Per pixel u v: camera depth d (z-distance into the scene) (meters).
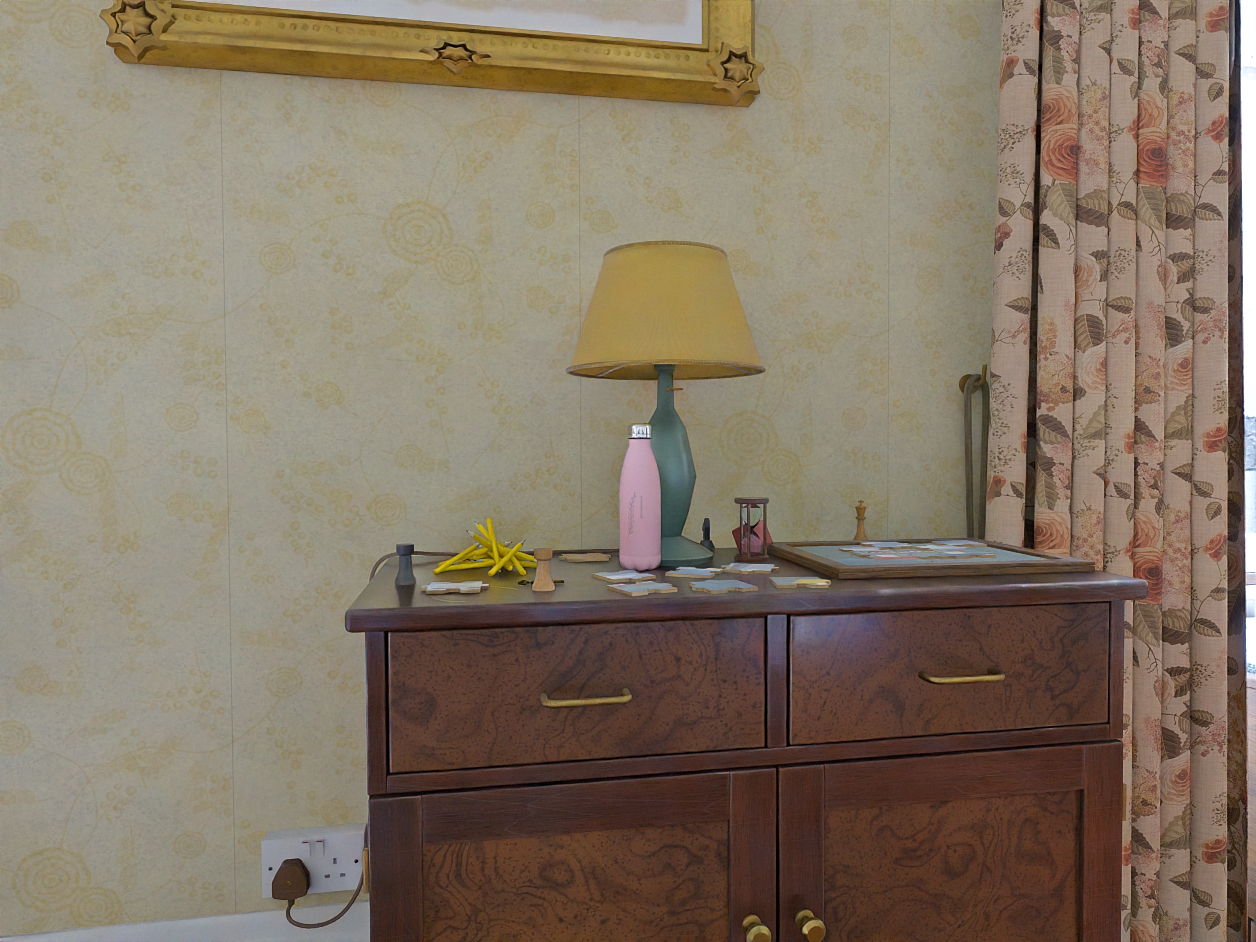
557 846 0.945
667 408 1.233
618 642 0.943
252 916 1.301
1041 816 1.054
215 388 1.278
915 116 1.471
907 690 1.008
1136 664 1.379
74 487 1.247
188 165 1.263
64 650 1.250
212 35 1.222
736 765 0.974
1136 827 1.385
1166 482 1.378
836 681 0.991
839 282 1.454
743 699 0.971
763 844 0.980
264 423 1.292
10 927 1.248
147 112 1.251
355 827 1.319
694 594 0.954
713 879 0.979
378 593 0.969
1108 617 1.055
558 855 0.945
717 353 1.125
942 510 1.501
